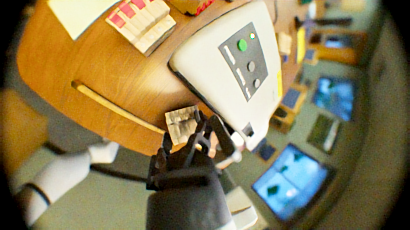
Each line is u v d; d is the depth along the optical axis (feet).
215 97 0.393
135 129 0.568
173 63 0.278
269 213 3.208
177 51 0.251
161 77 0.523
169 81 0.560
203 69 0.305
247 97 0.491
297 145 4.521
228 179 6.405
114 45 0.294
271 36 0.383
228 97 0.423
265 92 0.584
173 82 0.576
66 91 0.204
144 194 2.956
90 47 0.217
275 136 5.989
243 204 3.322
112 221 1.083
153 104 0.570
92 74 0.285
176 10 0.353
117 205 1.677
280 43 0.671
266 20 0.314
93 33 0.191
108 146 0.837
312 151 3.601
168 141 0.495
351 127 2.004
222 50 0.299
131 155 2.908
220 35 0.269
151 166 0.356
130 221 1.516
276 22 0.726
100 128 0.416
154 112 0.597
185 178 0.230
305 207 2.124
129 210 1.855
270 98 0.669
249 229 2.218
